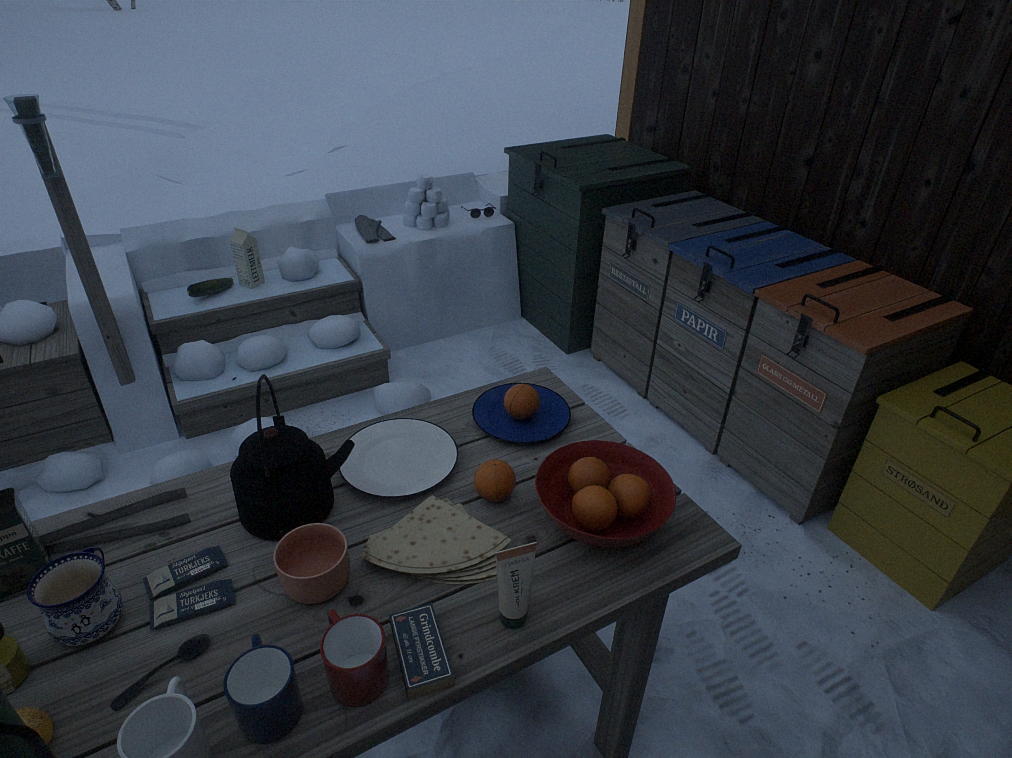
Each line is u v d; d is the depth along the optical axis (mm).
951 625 1804
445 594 987
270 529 1042
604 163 2713
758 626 1788
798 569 1952
